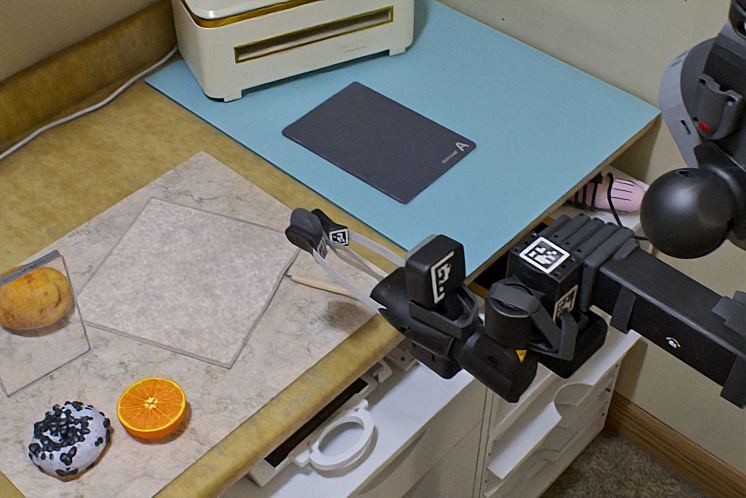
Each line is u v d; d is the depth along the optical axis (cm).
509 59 156.1
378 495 125.3
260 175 138.2
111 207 133.3
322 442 122.4
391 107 146.7
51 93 144.0
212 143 143.0
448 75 153.2
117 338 117.8
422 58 156.2
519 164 138.9
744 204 54.3
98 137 143.9
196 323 119.1
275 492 117.6
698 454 182.4
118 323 119.1
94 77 148.5
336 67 154.6
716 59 51.7
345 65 155.0
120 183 137.1
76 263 126.2
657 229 53.7
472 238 128.9
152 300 121.6
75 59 144.3
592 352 89.3
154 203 133.5
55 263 126.2
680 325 80.7
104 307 120.8
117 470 105.5
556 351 87.7
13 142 142.8
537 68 154.4
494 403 140.8
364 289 123.2
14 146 141.5
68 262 126.3
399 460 126.3
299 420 112.1
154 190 135.6
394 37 153.8
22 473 105.2
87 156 141.0
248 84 147.6
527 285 84.7
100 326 118.8
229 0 139.6
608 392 186.1
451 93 150.1
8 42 137.1
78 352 116.4
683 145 56.7
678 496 185.5
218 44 140.9
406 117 145.1
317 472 119.5
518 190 135.2
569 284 84.1
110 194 135.6
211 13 137.8
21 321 115.4
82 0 142.8
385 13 152.4
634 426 190.4
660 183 54.0
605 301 85.7
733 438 175.1
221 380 113.6
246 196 134.8
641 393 185.8
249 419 110.3
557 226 88.2
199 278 124.1
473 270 125.0
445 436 132.7
